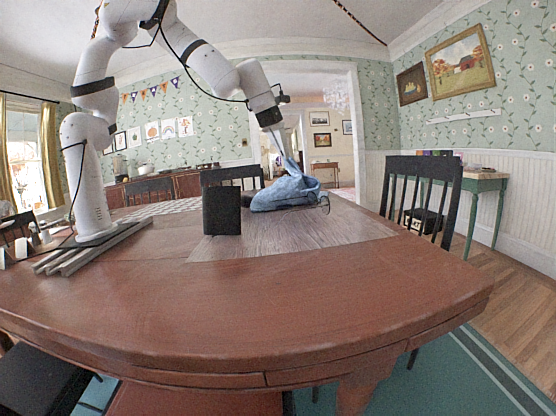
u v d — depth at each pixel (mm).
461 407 365
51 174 1556
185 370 126
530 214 951
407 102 2395
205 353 127
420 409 436
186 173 2139
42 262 226
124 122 2301
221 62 375
